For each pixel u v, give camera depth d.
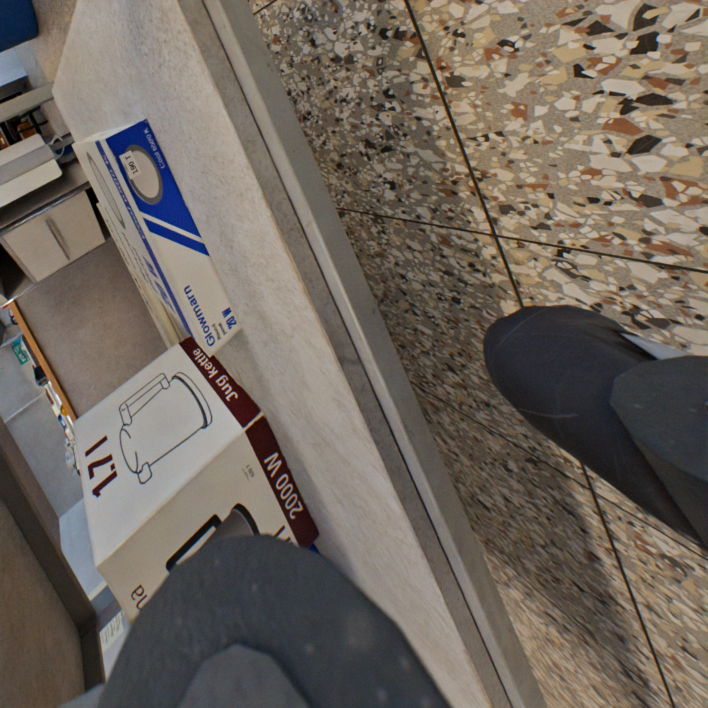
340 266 0.181
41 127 4.229
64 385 1.961
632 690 0.370
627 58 0.188
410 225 0.354
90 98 0.431
